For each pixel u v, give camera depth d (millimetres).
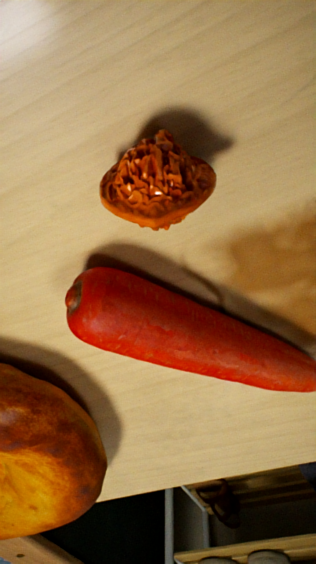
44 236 240
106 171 215
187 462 394
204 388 325
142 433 365
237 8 172
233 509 1468
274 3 171
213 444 374
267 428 358
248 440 370
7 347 298
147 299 233
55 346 297
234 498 1436
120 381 321
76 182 219
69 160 212
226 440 370
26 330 288
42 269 255
